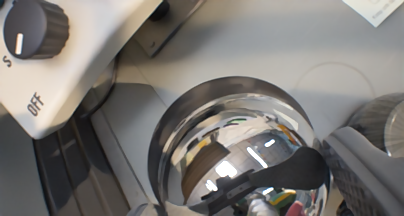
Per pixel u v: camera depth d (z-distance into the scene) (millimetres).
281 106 89
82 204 158
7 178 120
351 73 140
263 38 182
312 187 71
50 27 86
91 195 173
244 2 201
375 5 136
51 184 149
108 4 100
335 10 155
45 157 163
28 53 85
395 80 122
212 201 71
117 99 254
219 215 71
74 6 100
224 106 88
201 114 91
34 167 147
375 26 136
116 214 178
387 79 126
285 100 113
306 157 72
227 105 88
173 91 215
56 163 169
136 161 216
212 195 71
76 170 182
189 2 230
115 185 208
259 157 70
